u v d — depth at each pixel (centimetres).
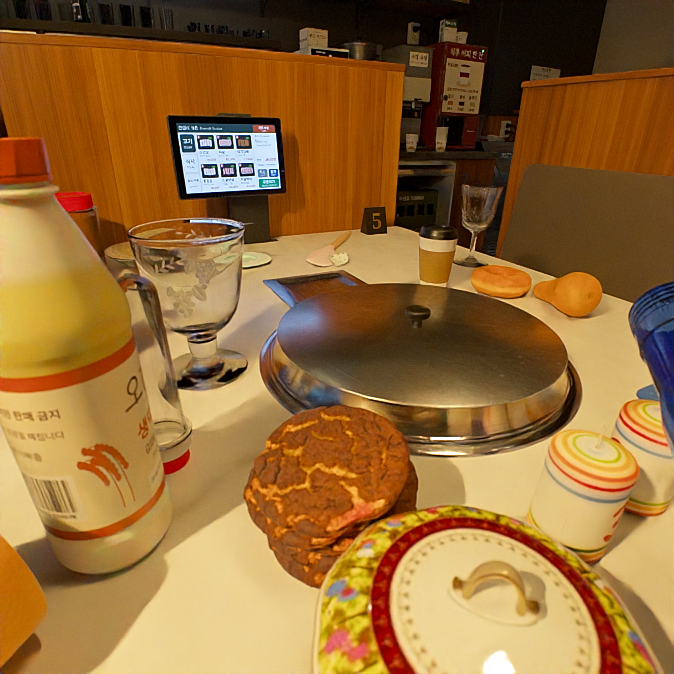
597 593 16.7
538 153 134.7
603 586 17.3
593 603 16.3
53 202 19.1
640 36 315.2
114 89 83.7
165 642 22.1
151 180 93.3
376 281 78.4
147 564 26.2
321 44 228.4
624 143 111.0
